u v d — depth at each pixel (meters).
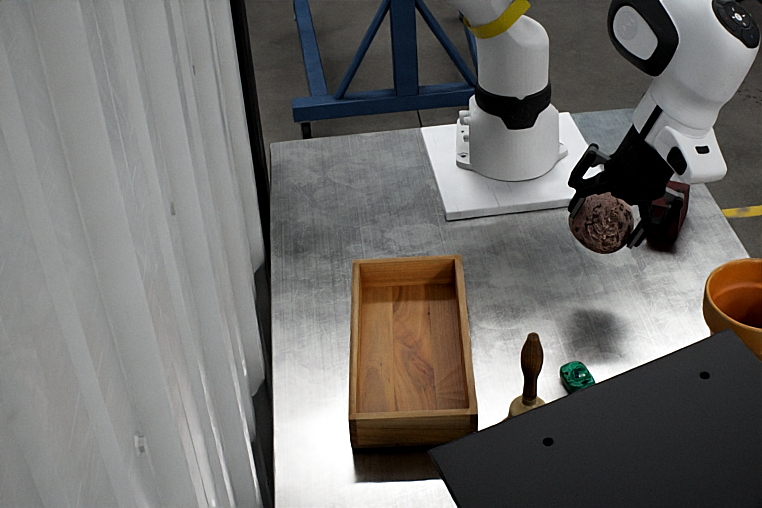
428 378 1.281
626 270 1.450
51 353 0.451
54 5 0.473
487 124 1.604
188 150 0.830
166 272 0.782
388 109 3.546
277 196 1.662
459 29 4.321
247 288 1.243
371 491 1.152
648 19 1.131
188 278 0.887
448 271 1.423
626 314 1.373
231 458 1.022
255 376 1.317
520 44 1.507
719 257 1.461
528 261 1.482
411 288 1.430
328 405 1.269
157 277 0.703
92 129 0.515
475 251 1.509
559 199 1.579
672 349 1.310
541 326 1.364
